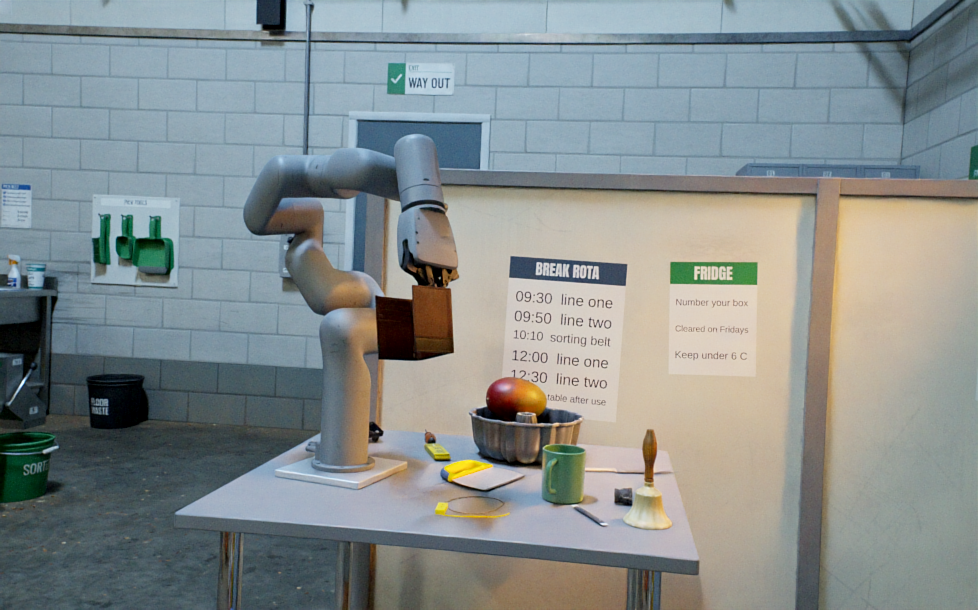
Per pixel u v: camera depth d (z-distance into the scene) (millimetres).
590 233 2087
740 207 2033
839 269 2004
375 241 2155
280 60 5541
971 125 4054
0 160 5848
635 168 5225
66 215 5794
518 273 2116
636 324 2078
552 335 2108
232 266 5634
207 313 5670
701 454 2064
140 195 5713
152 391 5744
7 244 5860
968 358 1970
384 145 5458
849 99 5033
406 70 5416
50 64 5774
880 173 4592
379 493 1525
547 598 2131
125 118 5711
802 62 5065
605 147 5249
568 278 2098
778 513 2042
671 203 2056
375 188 1452
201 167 5644
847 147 5043
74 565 3103
